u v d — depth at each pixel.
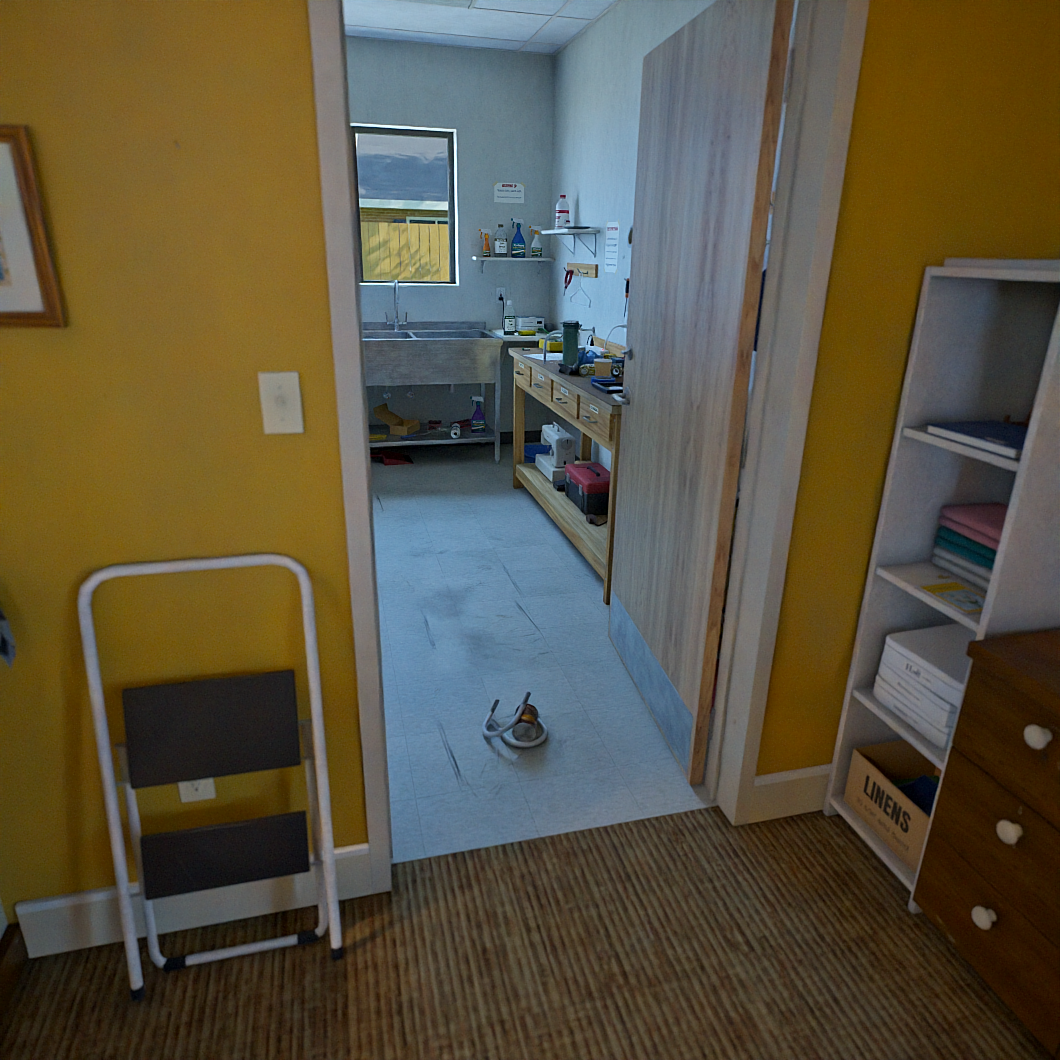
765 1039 1.511
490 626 3.140
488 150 5.327
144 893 1.528
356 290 1.452
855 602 1.925
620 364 3.975
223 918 1.742
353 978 1.618
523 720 2.391
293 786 1.684
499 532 4.185
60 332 1.269
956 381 1.727
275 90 1.231
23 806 1.537
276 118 1.244
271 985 1.599
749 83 1.663
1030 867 1.430
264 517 1.463
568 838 2.017
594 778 2.248
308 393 1.405
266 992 1.584
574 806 2.133
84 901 1.629
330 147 1.268
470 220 5.454
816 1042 1.507
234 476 1.422
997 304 1.685
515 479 4.935
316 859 1.651
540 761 2.318
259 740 1.533
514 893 1.841
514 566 3.740
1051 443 1.417
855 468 1.783
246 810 1.674
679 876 1.902
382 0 4.156
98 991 1.578
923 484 1.804
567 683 2.739
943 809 1.634
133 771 1.476
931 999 1.600
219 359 1.346
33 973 1.614
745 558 1.902
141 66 1.175
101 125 1.187
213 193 1.257
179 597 1.474
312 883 1.773
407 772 2.256
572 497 4.159
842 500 1.805
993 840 1.510
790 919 1.785
